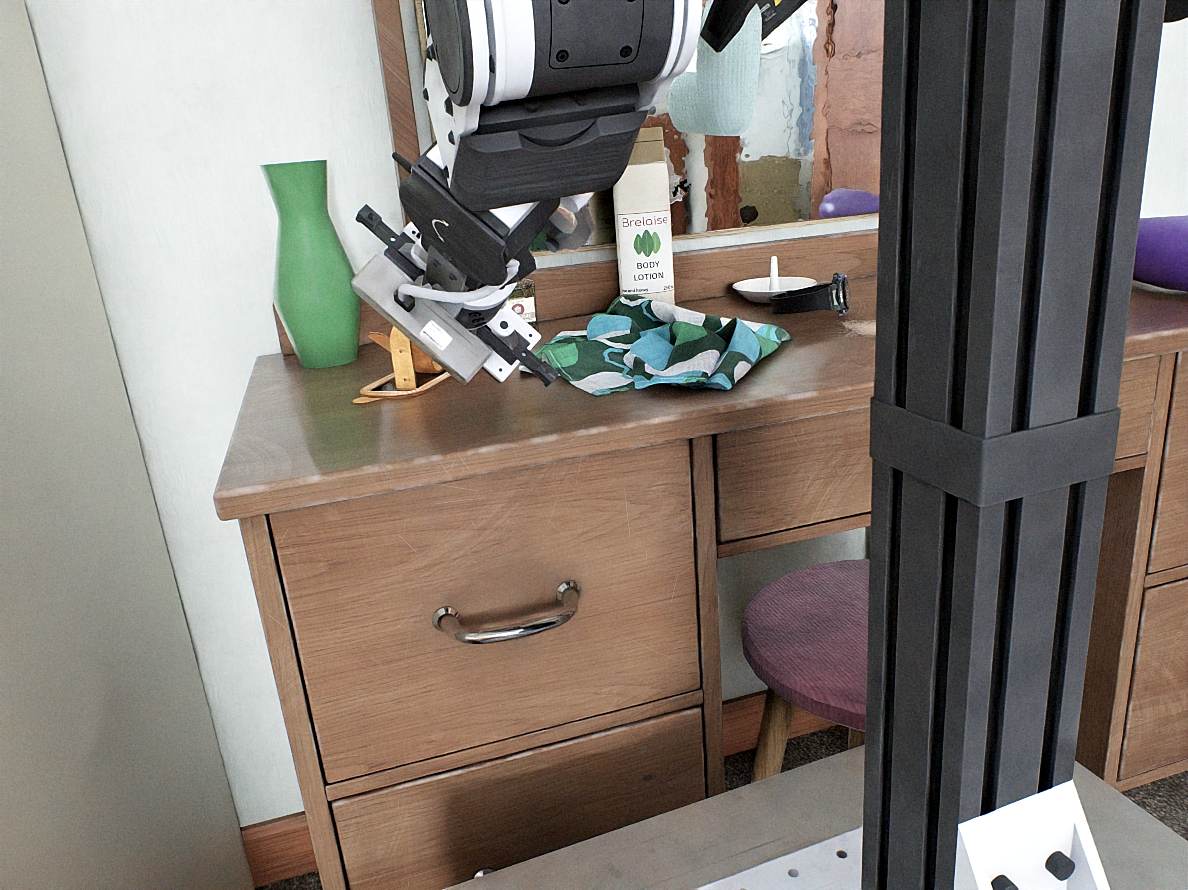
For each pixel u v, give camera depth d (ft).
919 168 0.998
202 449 3.312
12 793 1.746
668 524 2.249
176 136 2.991
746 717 4.404
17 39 2.601
